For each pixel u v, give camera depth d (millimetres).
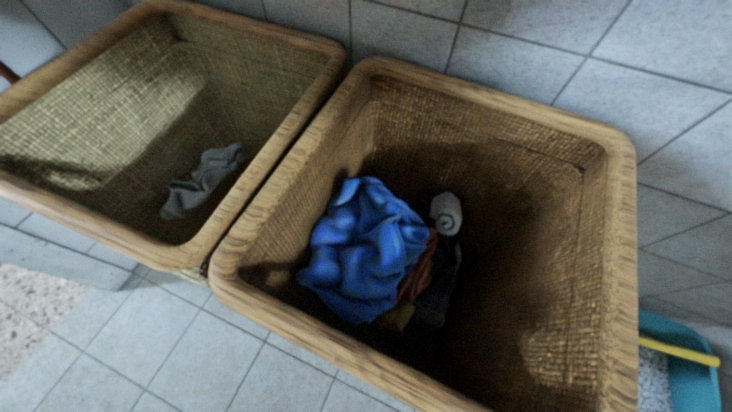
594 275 284
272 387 662
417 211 661
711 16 252
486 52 354
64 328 712
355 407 647
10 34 431
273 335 715
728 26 253
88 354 685
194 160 628
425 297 525
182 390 655
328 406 647
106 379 662
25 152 370
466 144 444
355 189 419
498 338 422
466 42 354
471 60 370
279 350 699
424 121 443
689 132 335
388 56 414
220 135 676
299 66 457
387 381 205
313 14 408
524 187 464
